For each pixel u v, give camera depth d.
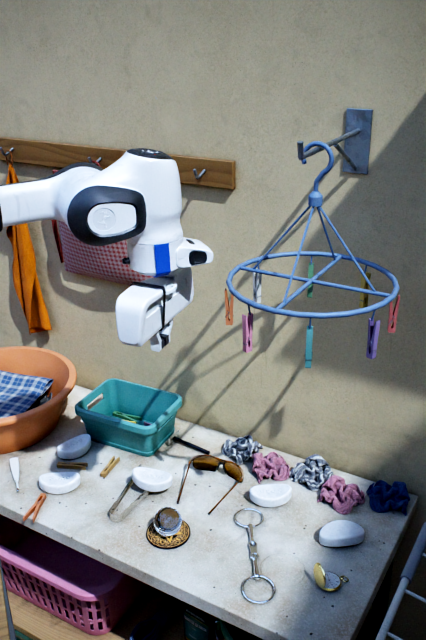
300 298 1.485
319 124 1.314
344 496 1.490
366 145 1.278
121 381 1.796
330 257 1.410
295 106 1.326
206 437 1.726
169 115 1.483
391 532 1.404
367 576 1.298
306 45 1.270
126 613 1.818
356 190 1.326
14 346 2.083
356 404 1.513
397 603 1.020
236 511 1.472
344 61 1.244
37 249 1.864
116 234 0.964
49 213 1.052
